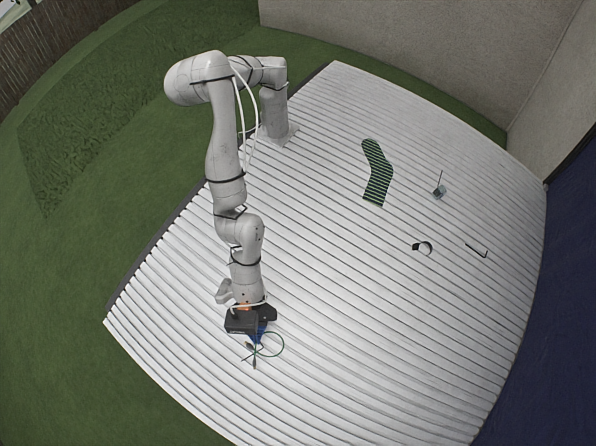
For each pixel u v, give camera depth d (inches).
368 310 29.62
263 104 33.70
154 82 92.66
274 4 94.38
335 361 27.37
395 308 30.00
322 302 30.66
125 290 31.23
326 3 82.67
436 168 37.52
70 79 110.95
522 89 60.38
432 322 28.54
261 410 25.02
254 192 36.20
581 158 24.15
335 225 34.03
